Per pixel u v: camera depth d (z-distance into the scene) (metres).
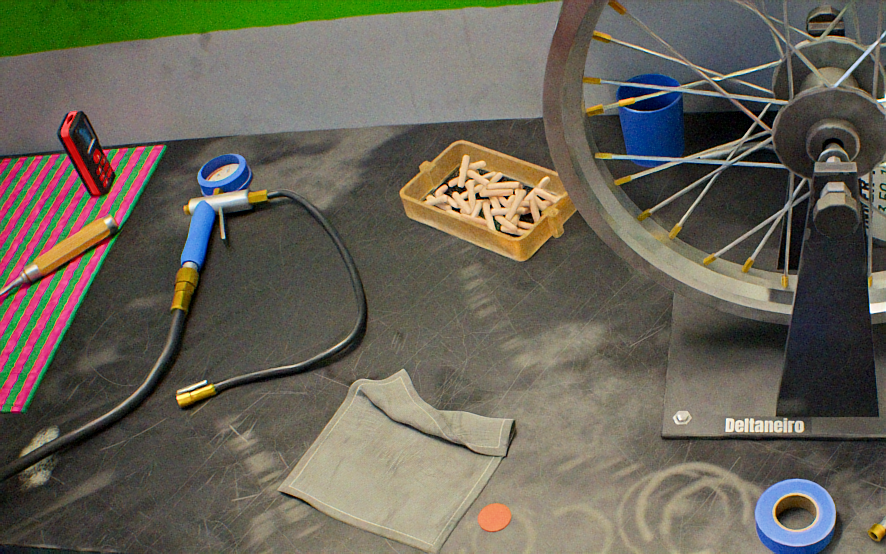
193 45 1.428
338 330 1.255
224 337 1.273
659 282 1.082
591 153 0.991
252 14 1.383
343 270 1.319
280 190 1.404
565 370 1.174
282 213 1.406
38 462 1.186
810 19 1.012
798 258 1.203
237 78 1.466
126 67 1.465
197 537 1.093
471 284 1.275
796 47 0.932
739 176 1.338
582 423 1.127
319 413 1.179
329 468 1.128
